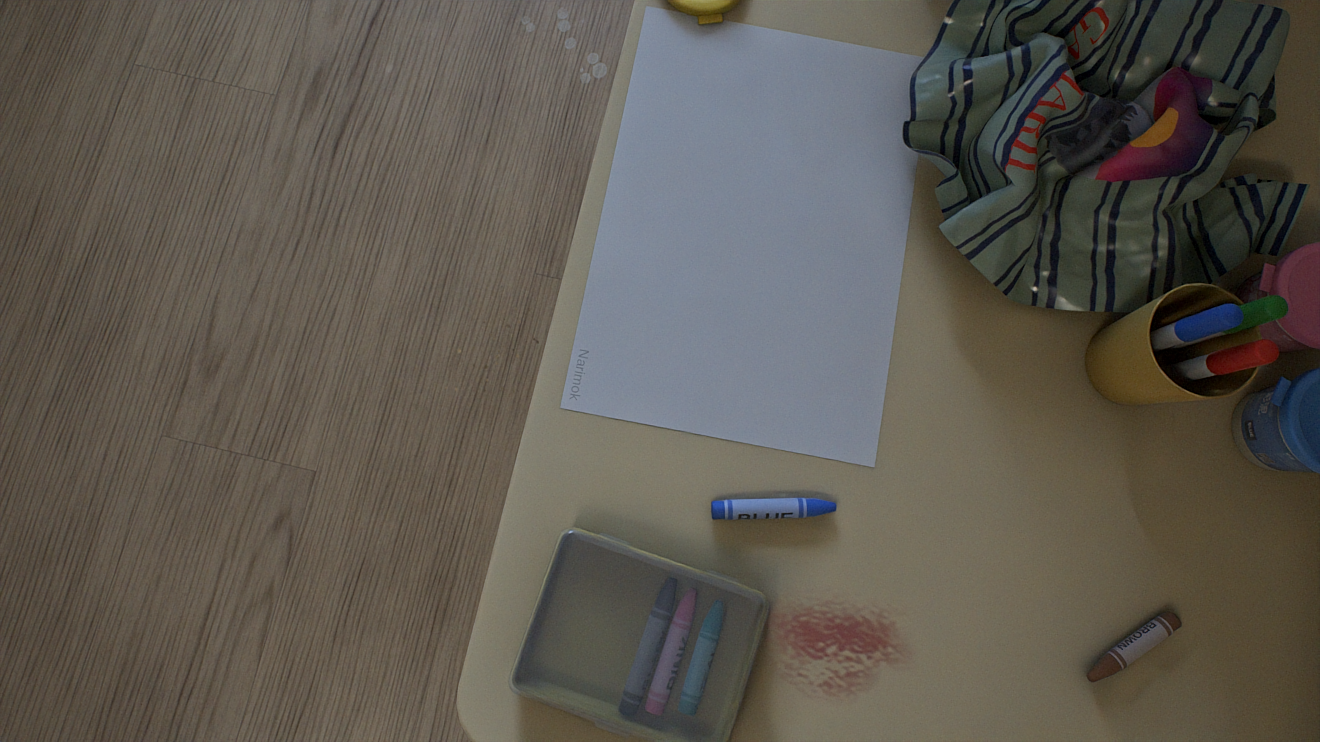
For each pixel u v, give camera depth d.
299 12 1.116
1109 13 0.549
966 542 0.535
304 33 1.110
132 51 1.100
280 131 1.084
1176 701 0.519
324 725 0.953
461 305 1.047
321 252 1.055
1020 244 0.534
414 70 1.104
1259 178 0.585
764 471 0.540
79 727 0.947
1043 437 0.548
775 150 0.581
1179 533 0.539
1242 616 0.530
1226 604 0.531
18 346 1.025
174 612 0.972
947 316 0.562
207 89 1.093
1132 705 0.518
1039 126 0.497
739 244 0.568
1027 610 0.528
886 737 0.512
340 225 1.063
